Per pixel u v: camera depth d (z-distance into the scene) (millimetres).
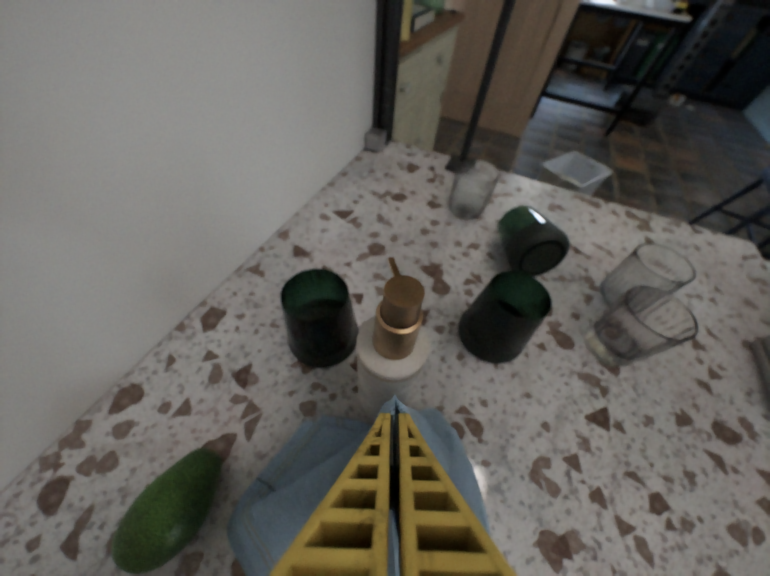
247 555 234
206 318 371
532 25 1973
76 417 287
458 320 401
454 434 283
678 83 3517
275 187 435
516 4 1933
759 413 354
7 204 194
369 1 481
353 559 51
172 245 315
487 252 490
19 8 170
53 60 189
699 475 306
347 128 565
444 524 58
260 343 356
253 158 375
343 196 552
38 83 187
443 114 2599
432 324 393
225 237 380
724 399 362
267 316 380
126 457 274
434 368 355
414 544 54
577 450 311
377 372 195
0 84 174
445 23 1046
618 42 3843
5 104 178
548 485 289
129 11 214
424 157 668
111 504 253
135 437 285
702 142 2777
